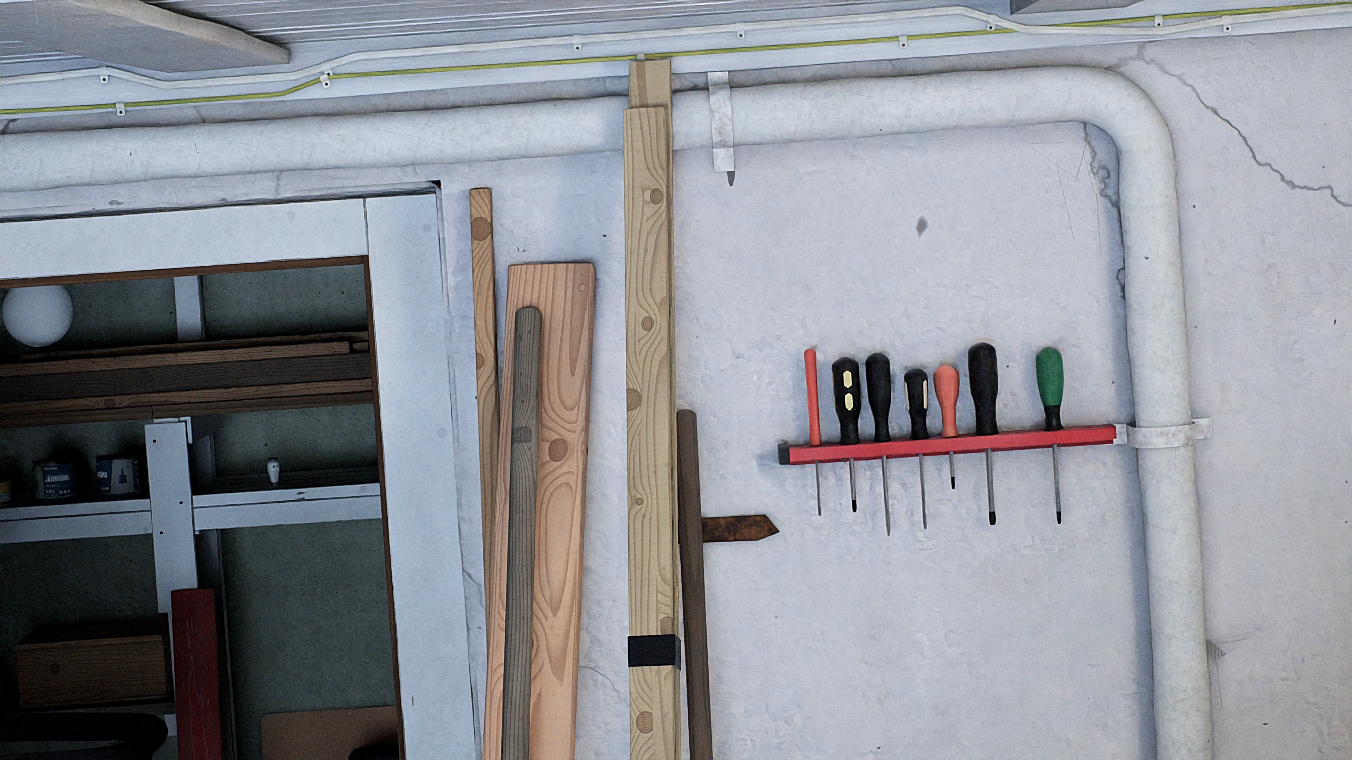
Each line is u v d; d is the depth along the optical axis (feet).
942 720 12.590
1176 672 12.301
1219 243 12.485
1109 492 12.539
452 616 12.916
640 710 11.557
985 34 12.356
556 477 12.096
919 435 12.379
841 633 12.579
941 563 12.558
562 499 12.062
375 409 13.020
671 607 11.626
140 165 12.228
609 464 12.537
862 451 12.348
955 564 12.559
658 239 11.939
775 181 12.478
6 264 12.854
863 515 12.551
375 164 12.269
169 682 20.074
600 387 12.527
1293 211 12.471
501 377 12.530
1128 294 12.284
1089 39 12.378
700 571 12.253
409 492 12.891
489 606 12.212
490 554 12.236
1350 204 12.471
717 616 12.568
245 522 19.634
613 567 12.562
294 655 21.022
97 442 20.949
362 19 11.136
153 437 19.552
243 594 20.999
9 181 12.247
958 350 12.511
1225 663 12.567
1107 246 12.488
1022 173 12.472
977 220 12.486
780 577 12.556
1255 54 12.449
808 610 12.572
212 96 12.409
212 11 10.111
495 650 11.922
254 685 21.032
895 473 12.545
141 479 20.958
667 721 11.532
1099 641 12.567
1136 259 12.237
